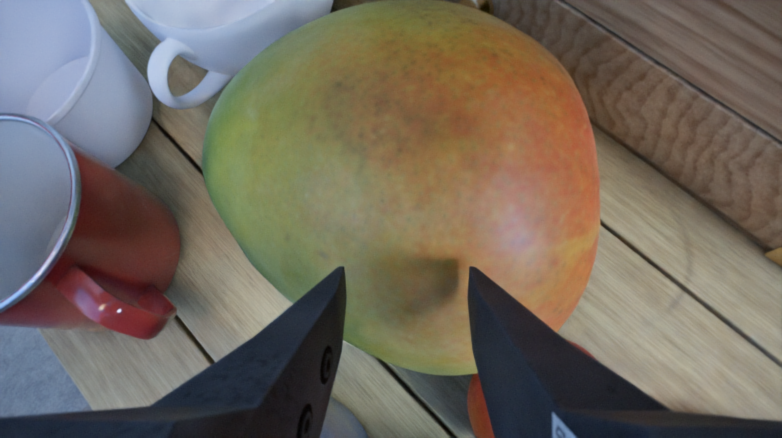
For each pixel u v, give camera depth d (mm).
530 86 134
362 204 131
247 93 155
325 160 135
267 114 147
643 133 215
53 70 290
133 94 261
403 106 131
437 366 154
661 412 67
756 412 200
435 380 220
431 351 146
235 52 223
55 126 224
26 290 173
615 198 231
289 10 216
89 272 194
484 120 127
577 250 138
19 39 268
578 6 187
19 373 1057
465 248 128
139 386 238
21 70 278
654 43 173
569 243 135
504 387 95
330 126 135
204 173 179
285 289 166
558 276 137
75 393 1027
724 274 215
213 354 238
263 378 78
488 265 129
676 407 204
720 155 190
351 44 144
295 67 148
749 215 203
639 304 217
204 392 75
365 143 131
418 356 150
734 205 206
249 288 244
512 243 128
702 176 207
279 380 80
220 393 75
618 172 234
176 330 243
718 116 176
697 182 212
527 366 82
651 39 173
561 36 207
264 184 147
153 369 239
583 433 63
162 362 240
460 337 140
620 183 233
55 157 229
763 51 145
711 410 202
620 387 75
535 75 137
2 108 272
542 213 129
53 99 284
